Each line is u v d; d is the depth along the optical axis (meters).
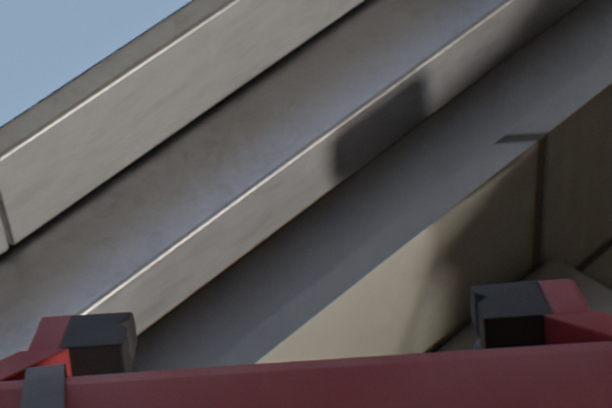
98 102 0.392
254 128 0.418
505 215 0.436
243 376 0.188
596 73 0.443
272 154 0.409
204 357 0.392
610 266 0.497
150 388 0.188
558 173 0.444
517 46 0.453
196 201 0.402
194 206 0.400
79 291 0.386
